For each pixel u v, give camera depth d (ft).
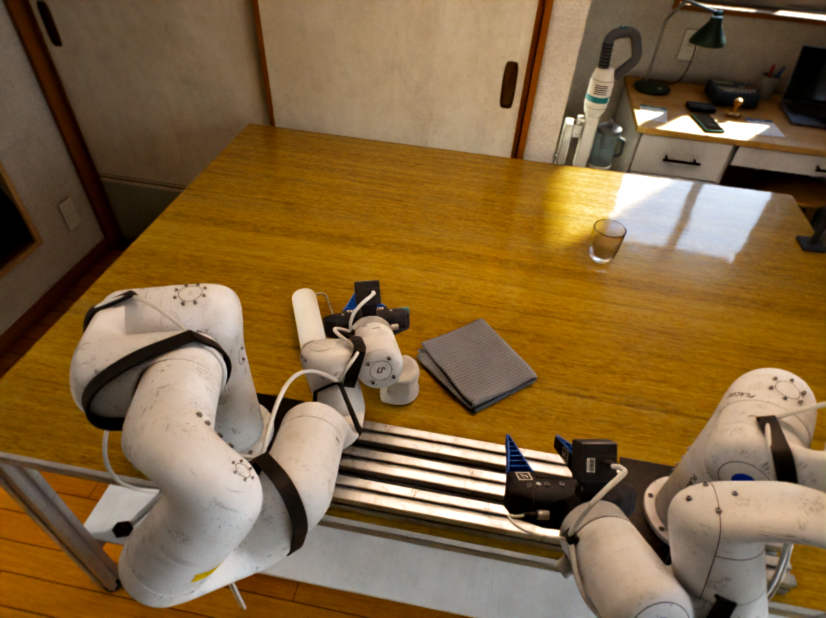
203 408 1.815
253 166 5.391
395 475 2.876
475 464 2.997
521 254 4.581
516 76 5.431
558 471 2.946
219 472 1.535
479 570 4.203
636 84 7.616
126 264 4.198
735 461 1.929
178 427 1.614
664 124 6.794
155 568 1.590
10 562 4.778
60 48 6.240
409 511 2.736
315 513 1.899
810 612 2.650
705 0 7.463
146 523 1.634
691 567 1.516
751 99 7.246
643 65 7.900
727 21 7.351
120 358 1.919
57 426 3.125
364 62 5.608
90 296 3.918
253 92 6.186
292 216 4.797
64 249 7.179
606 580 1.570
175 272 4.162
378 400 3.389
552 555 2.746
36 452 2.998
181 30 5.852
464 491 2.860
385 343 2.702
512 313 4.041
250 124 6.058
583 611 4.030
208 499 1.495
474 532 2.765
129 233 8.032
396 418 3.298
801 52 7.181
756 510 1.448
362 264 4.362
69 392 3.301
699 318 4.119
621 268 4.518
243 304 3.948
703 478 2.374
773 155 6.681
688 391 3.585
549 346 3.814
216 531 1.528
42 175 6.638
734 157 6.784
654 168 7.058
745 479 1.928
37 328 6.799
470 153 5.852
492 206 5.104
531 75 5.505
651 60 7.513
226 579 1.856
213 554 1.582
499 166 5.678
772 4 7.373
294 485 1.854
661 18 7.463
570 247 4.695
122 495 4.479
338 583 4.075
